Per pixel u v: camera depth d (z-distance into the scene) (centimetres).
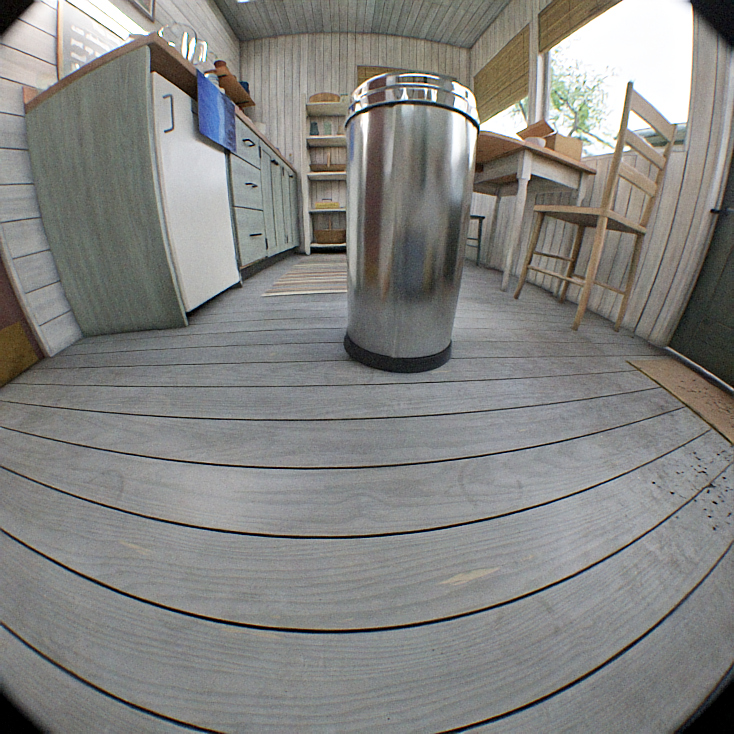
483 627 13.3
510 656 10.8
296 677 10.5
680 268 50.9
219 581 16.3
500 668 10.2
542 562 17.2
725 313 38.8
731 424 25.2
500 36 96.3
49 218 41.4
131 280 58.9
